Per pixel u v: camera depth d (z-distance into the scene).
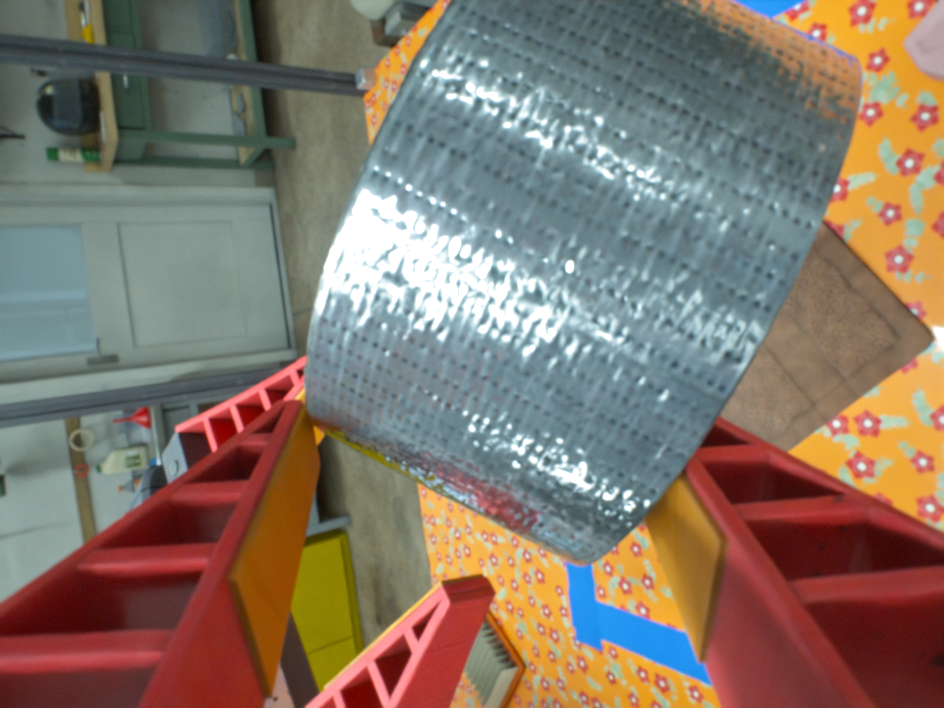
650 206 0.069
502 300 0.073
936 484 0.314
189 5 3.560
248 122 3.390
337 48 2.837
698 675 0.454
